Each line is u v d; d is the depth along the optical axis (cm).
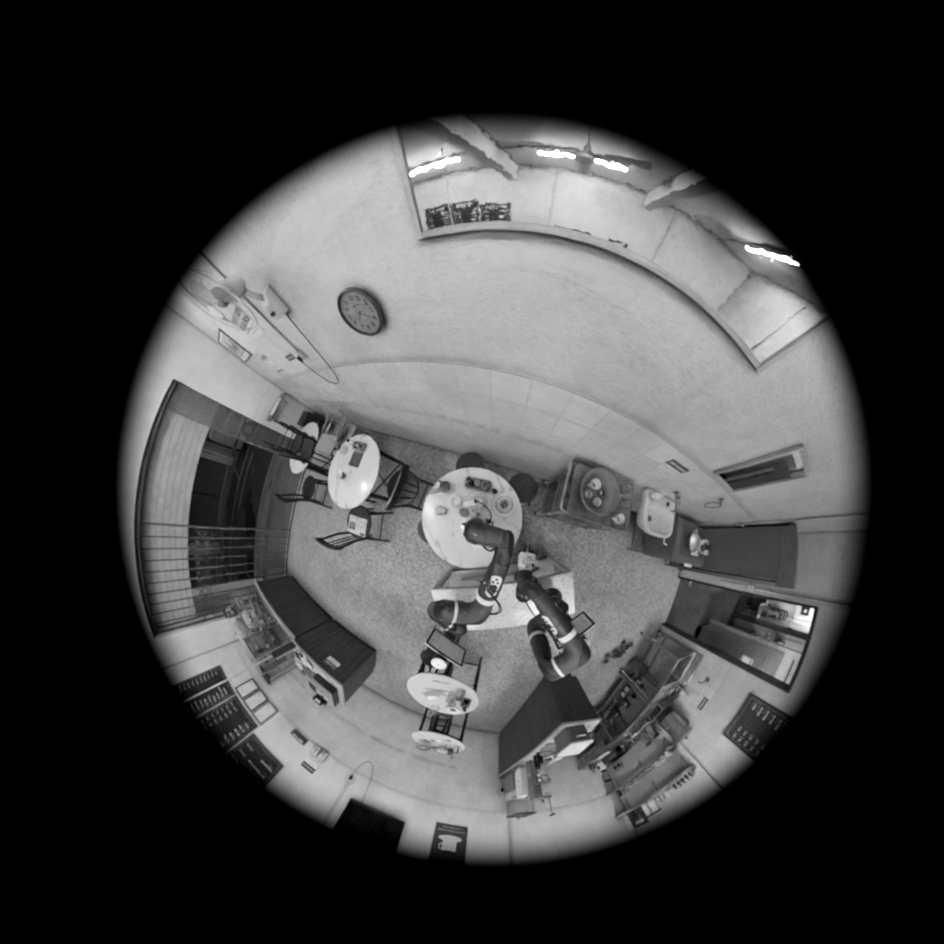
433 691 85.9
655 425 55.3
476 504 75.7
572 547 184.1
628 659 142.9
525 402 81.0
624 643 146.0
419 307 37.3
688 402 34.5
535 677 147.7
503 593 117.4
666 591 163.8
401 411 130.4
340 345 53.8
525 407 85.3
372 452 128.6
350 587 172.7
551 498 178.1
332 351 57.6
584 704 85.1
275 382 88.5
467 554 113.3
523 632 164.7
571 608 113.4
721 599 139.6
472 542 57.9
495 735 107.8
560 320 34.4
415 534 188.5
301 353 51.6
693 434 44.3
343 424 135.9
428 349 59.4
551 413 82.3
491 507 119.2
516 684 145.4
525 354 52.6
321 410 172.6
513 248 15.8
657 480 94.9
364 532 144.3
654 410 48.7
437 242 14.3
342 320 37.5
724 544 81.7
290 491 200.4
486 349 54.9
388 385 93.1
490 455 178.3
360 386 97.7
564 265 17.4
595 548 183.1
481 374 69.8
